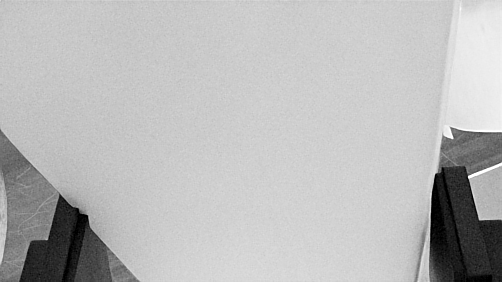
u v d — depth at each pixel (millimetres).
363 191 219
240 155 222
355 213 221
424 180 216
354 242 223
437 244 236
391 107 213
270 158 222
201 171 225
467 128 479
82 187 232
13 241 623
